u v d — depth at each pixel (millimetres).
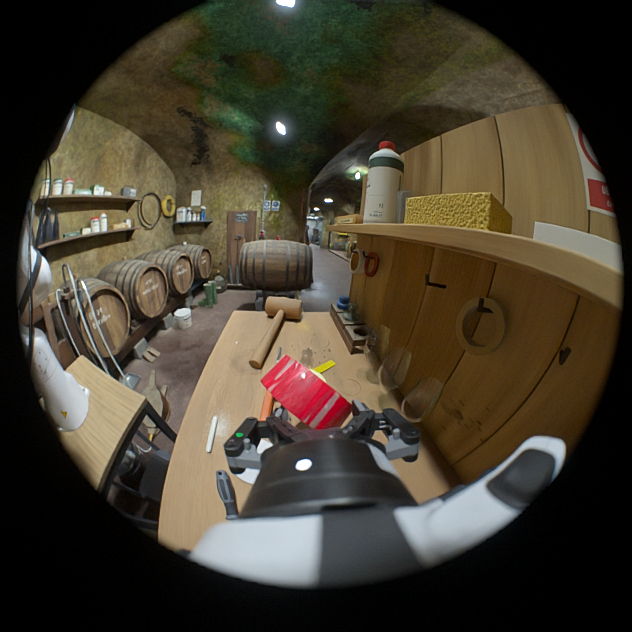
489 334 174
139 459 236
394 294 443
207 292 2287
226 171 2409
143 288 1137
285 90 1001
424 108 1037
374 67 607
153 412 235
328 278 4672
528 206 102
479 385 170
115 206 1017
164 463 298
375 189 336
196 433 197
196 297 2641
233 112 1204
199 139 1541
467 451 135
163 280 1485
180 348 1415
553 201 60
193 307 2222
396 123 1469
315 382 162
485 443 112
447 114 1002
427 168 288
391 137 1889
